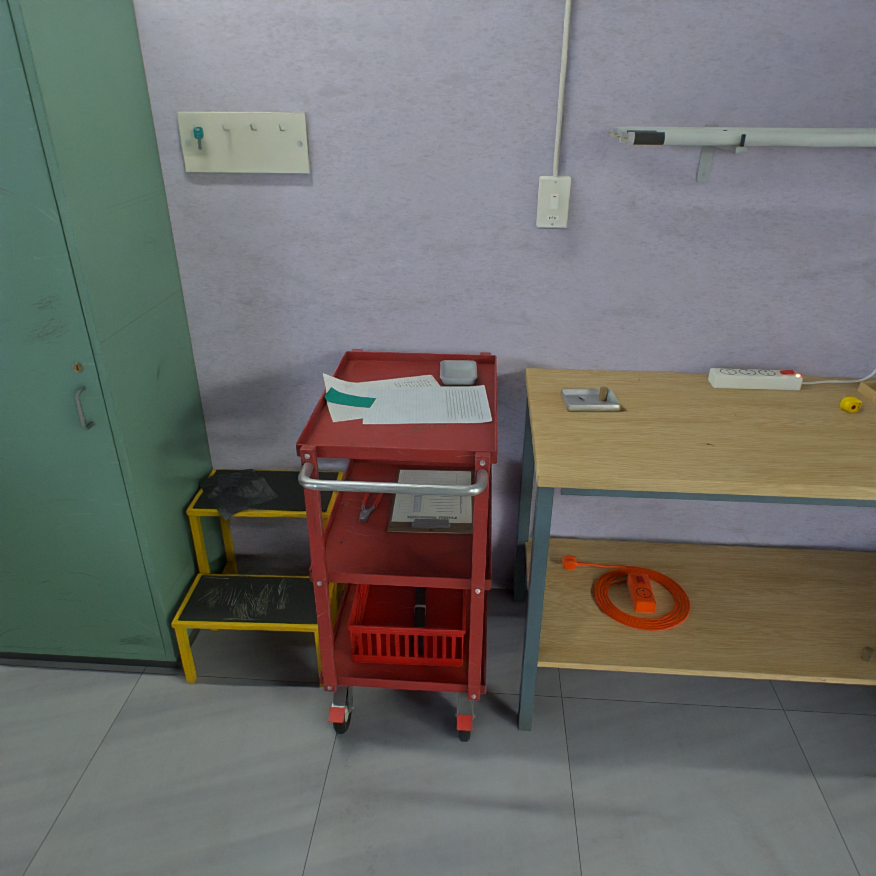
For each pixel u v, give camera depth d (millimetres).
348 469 2009
